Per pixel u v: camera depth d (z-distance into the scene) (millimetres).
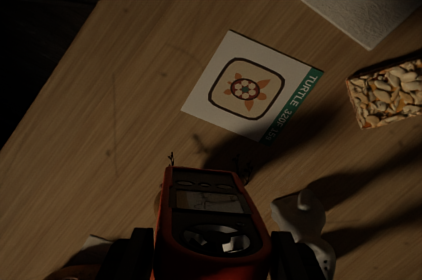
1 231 409
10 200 395
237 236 158
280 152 372
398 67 325
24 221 404
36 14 1133
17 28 1148
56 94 352
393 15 320
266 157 375
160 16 326
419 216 399
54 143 371
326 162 376
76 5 893
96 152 374
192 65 341
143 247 140
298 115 358
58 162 378
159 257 141
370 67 341
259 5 322
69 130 365
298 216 352
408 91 334
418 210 396
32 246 416
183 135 367
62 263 425
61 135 367
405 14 319
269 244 145
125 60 340
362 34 326
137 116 360
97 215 401
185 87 349
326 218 400
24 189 390
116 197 393
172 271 134
